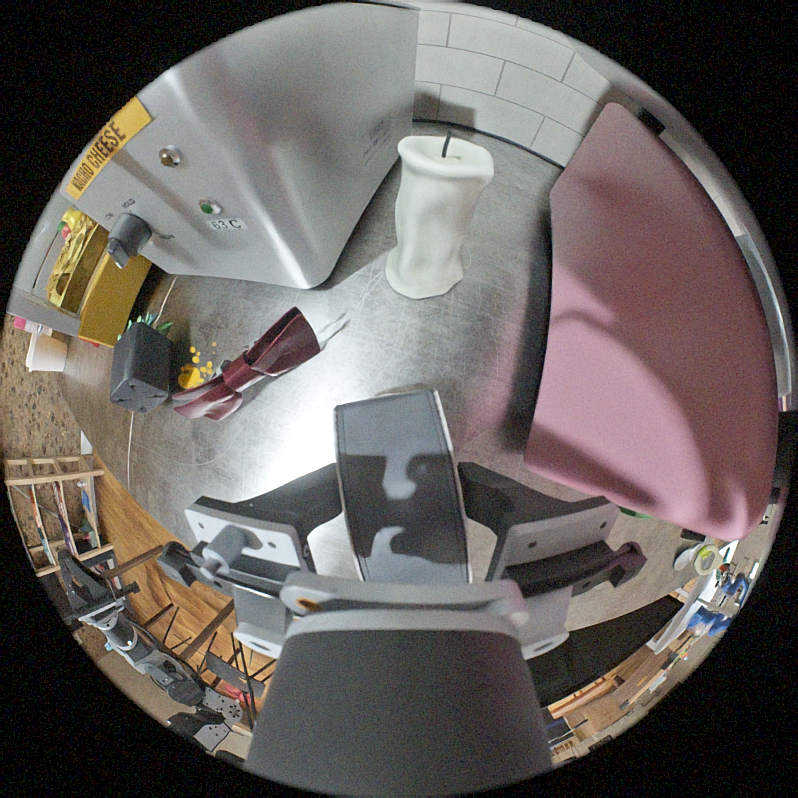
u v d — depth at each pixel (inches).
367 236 7.33
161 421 6.76
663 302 2.07
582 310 4.49
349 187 5.11
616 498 2.61
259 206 3.13
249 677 20.64
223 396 5.56
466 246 7.35
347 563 6.54
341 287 7.17
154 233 3.52
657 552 6.47
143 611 35.20
